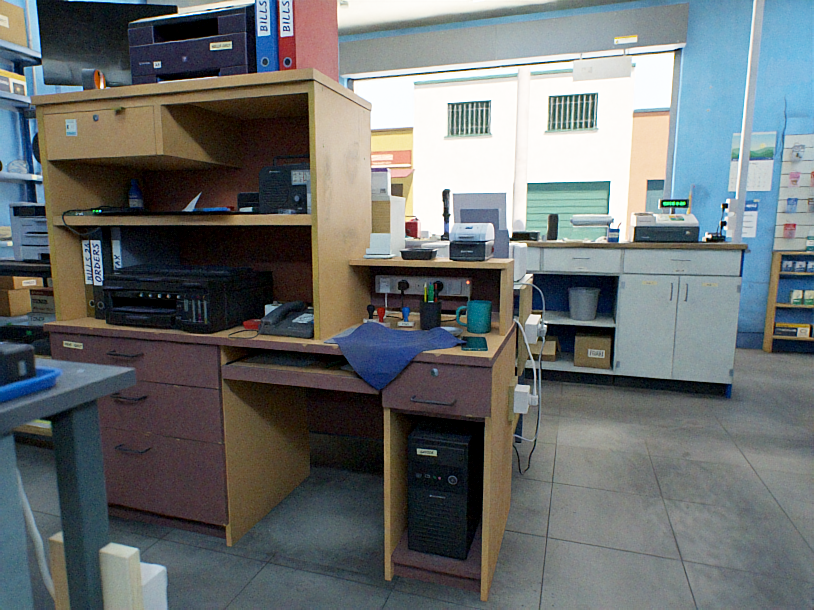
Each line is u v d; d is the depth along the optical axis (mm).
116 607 635
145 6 1852
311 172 1467
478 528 1686
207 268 1772
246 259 2043
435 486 1504
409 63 4934
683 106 4417
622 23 4358
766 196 4328
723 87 4312
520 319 1917
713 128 4374
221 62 1566
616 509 1950
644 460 2359
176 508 1743
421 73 5117
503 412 1630
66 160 1750
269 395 1895
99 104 1659
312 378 1516
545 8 4565
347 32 5134
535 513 1922
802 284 4338
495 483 1527
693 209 4502
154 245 1983
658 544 1736
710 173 4426
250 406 1785
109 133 1661
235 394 1702
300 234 1957
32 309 2726
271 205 1661
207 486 1690
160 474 1744
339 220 1621
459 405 1392
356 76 5193
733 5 4213
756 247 4400
